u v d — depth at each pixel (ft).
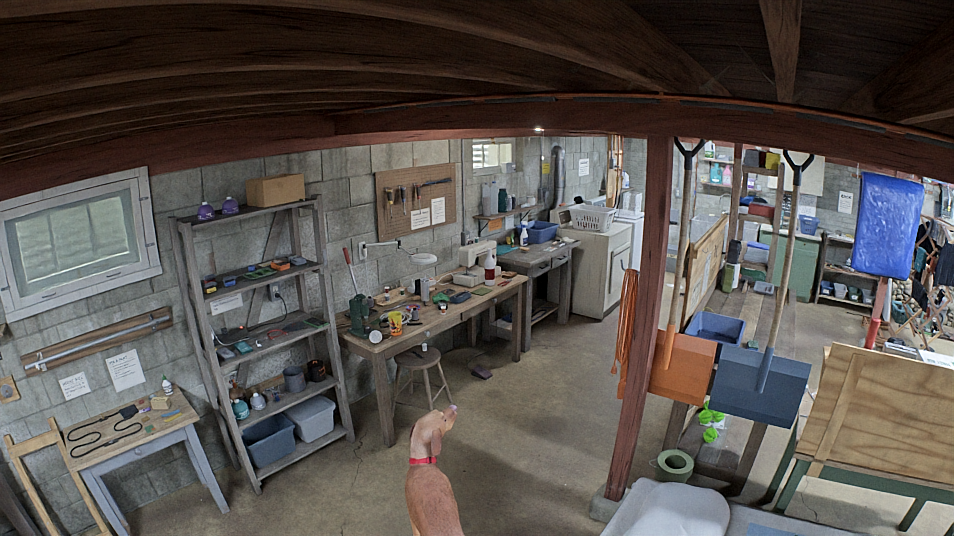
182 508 6.530
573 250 15.312
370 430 9.704
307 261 8.140
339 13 2.611
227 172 7.253
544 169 15.925
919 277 11.488
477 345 13.829
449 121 7.064
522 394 11.184
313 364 8.556
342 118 8.711
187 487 7.118
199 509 6.624
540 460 8.741
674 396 6.534
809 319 14.439
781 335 7.712
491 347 13.692
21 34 1.078
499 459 8.816
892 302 13.717
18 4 0.507
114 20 1.475
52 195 4.533
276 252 8.433
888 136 3.300
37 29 1.139
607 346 13.537
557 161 16.155
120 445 4.984
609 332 14.474
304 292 8.824
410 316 9.381
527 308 12.927
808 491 6.595
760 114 4.272
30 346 4.473
